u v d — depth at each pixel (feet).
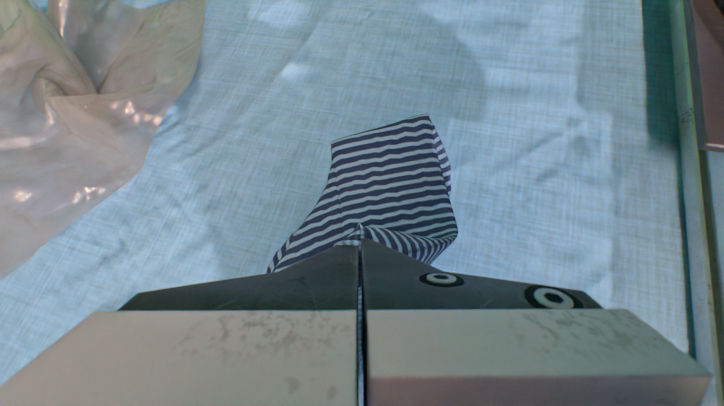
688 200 0.613
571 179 0.672
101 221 0.774
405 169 0.709
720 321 0.516
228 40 0.949
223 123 0.838
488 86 0.781
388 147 0.720
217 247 0.713
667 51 0.756
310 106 0.824
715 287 0.535
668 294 0.574
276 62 0.894
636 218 0.628
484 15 0.865
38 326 0.696
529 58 0.796
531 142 0.714
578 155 0.689
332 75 0.853
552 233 0.637
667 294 0.575
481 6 0.878
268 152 0.788
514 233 0.646
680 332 0.552
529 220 0.652
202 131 0.837
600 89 0.741
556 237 0.633
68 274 0.732
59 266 0.743
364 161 0.721
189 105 0.875
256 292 0.168
